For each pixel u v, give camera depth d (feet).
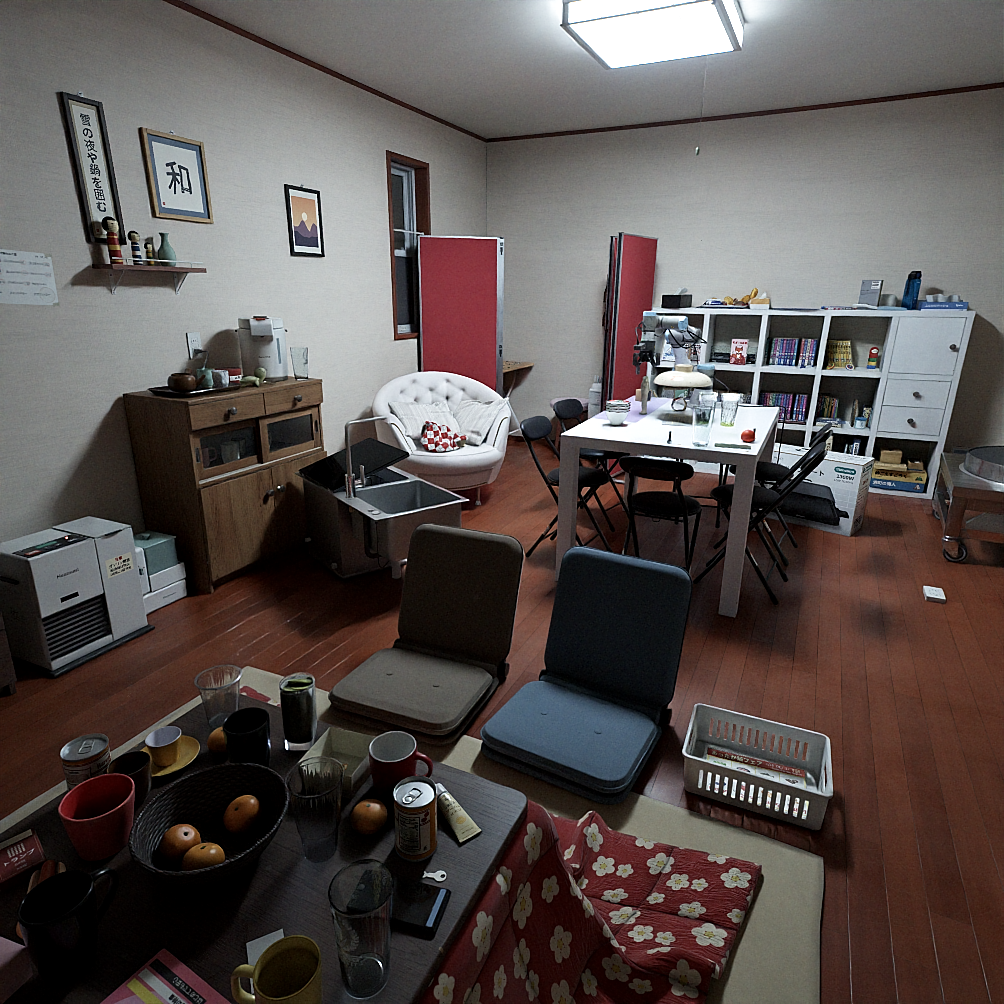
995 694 7.494
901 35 10.423
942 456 12.649
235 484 9.673
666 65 11.626
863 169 14.130
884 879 5.148
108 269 8.904
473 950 3.364
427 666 7.271
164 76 9.300
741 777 5.678
